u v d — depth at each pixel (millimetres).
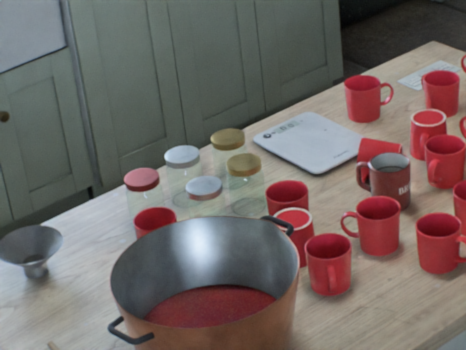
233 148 2299
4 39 3233
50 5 3287
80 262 2176
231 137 2317
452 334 1922
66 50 3399
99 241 2232
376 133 2481
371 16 4931
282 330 1822
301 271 2079
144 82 3582
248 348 1777
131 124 3608
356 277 2045
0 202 3442
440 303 1954
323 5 3927
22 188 3474
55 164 3530
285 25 3863
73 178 3583
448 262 2012
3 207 3455
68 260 2186
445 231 2060
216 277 2028
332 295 2006
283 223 1964
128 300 1925
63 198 3585
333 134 2460
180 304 1995
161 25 3534
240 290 2012
